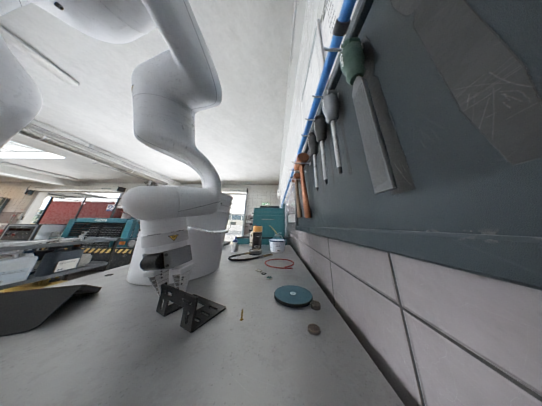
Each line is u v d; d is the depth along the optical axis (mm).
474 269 75
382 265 176
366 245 165
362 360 163
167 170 4558
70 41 1330
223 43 1326
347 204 237
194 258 396
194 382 137
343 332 205
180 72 178
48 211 3726
